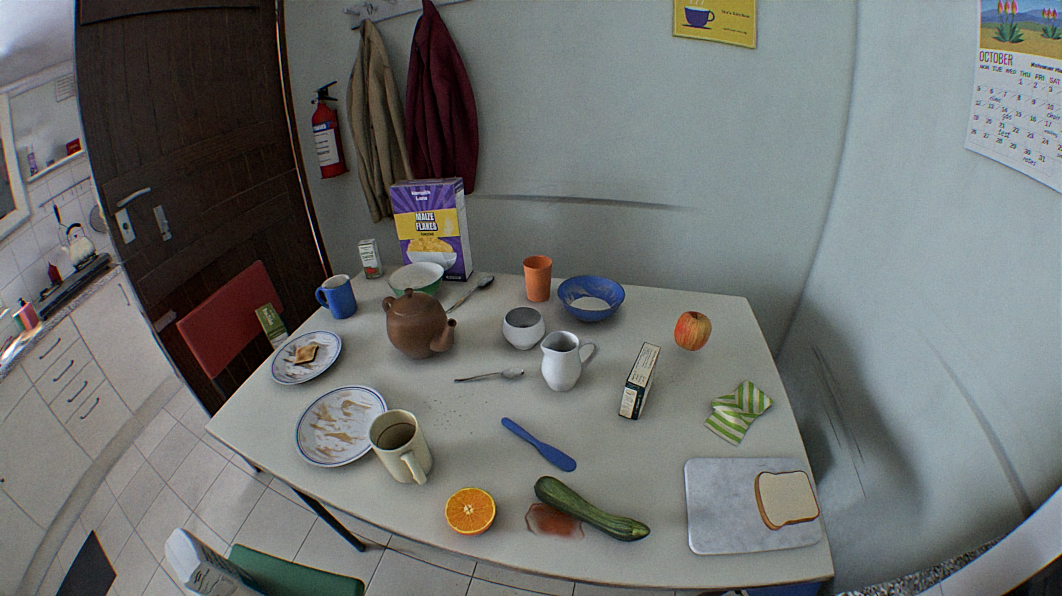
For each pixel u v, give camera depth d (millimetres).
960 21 237
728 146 976
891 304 654
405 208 899
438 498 469
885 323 675
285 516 1011
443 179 891
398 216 915
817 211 1001
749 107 891
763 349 730
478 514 421
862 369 756
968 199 369
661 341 769
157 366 1283
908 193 572
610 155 1082
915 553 365
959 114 344
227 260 1012
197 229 854
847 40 663
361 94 986
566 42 907
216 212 928
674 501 457
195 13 551
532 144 1112
